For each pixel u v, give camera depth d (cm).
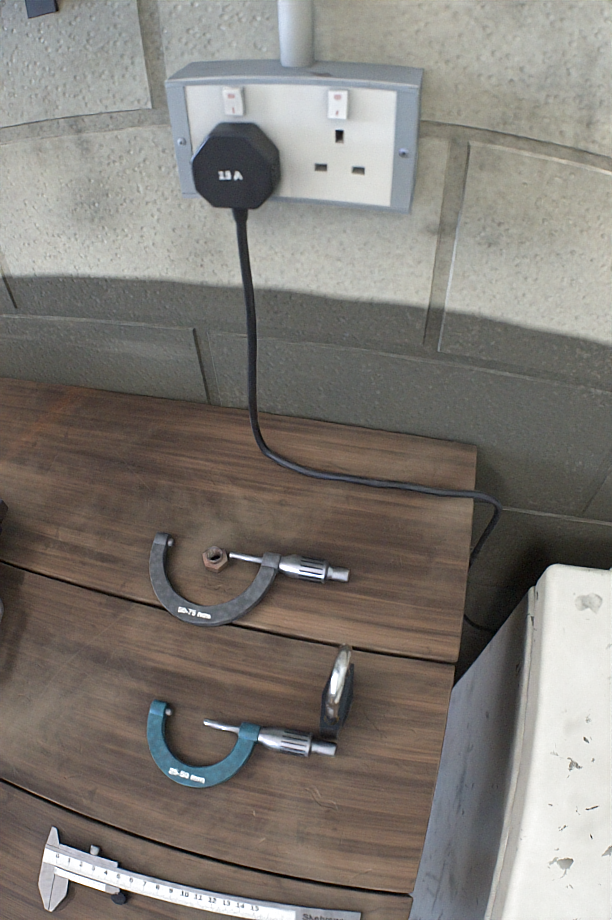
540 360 45.7
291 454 55.2
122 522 51.2
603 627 49.7
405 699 41.5
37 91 33.8
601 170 31.5
